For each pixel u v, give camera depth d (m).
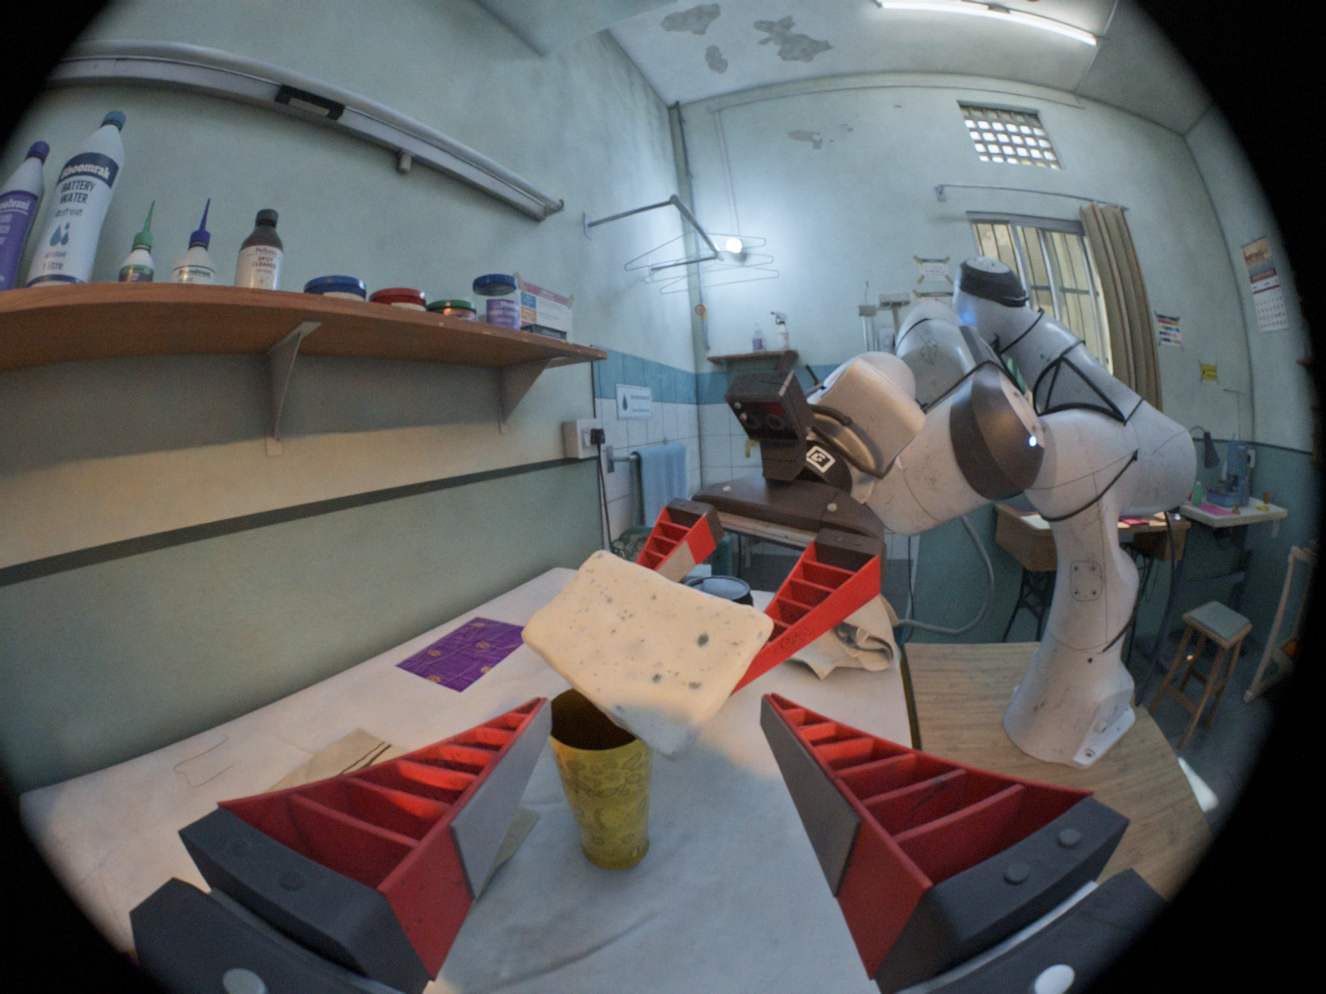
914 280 1.418
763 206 1.670
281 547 0.433
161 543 0.282
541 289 0.924
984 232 2.292
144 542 0.261
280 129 0.335
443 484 0.694
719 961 0.131
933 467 0.273
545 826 0.265
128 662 0.212
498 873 0.211
